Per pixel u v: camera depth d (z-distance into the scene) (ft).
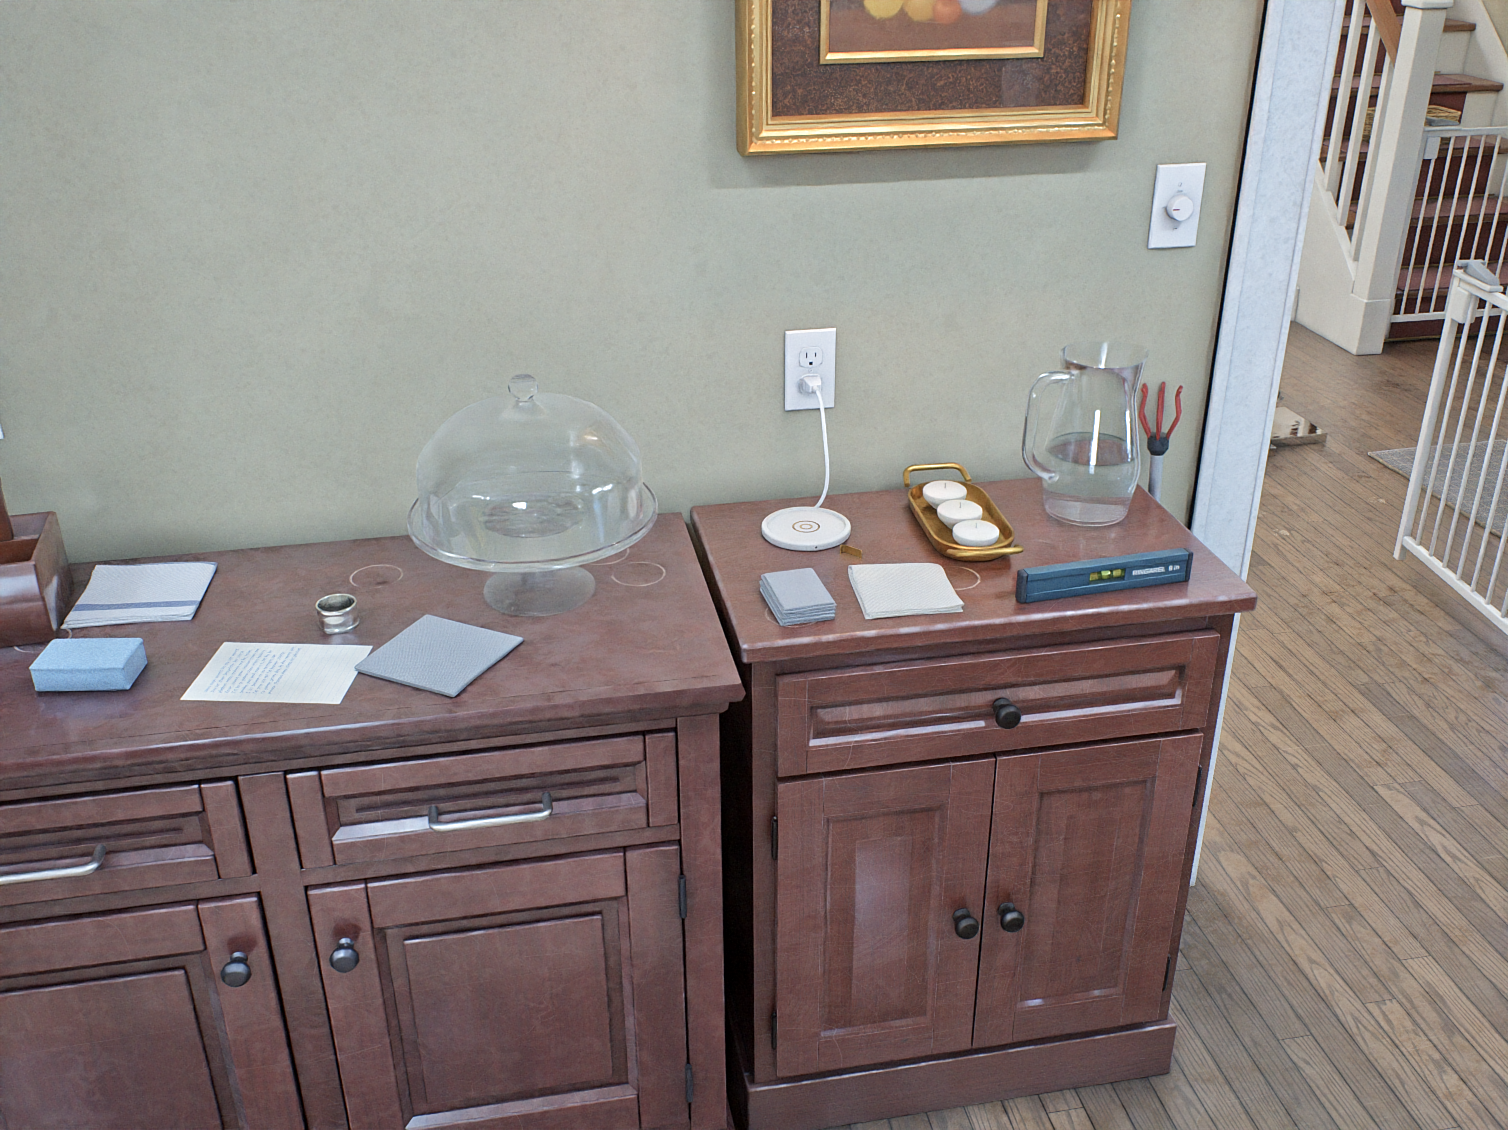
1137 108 6.245
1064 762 6.010
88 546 6.214
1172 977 6.800
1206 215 6.530
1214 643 5.883
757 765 5.793
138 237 5.695
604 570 6.083
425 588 5.944
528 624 5.667
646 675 5.317
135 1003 5.463
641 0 5.662
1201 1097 6.908
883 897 6.154
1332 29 6.186
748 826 6.042
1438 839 8.675
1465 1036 7.251
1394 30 15.716
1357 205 17.913
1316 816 8.884
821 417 6.313
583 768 5.381
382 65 5.586
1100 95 6.075
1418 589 11.555
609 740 5.335
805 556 6.120
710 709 5.347
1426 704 10.025
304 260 5.856
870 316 6.435
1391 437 14.479
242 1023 5.578
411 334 6.075
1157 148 6.343
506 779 5.350
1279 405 15.308
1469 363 16.498
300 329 5.976
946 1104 6.833
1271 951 7.810
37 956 5.263
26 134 5.454
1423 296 16.946
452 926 5.621
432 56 5.607
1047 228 6.410
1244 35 6.192
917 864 6.119
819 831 5.923
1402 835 8.712
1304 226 6.572
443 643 5.497
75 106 5.444
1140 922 6.509
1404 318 16.828
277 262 5.839
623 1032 6.036
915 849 6.076
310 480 6.274
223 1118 5.828
